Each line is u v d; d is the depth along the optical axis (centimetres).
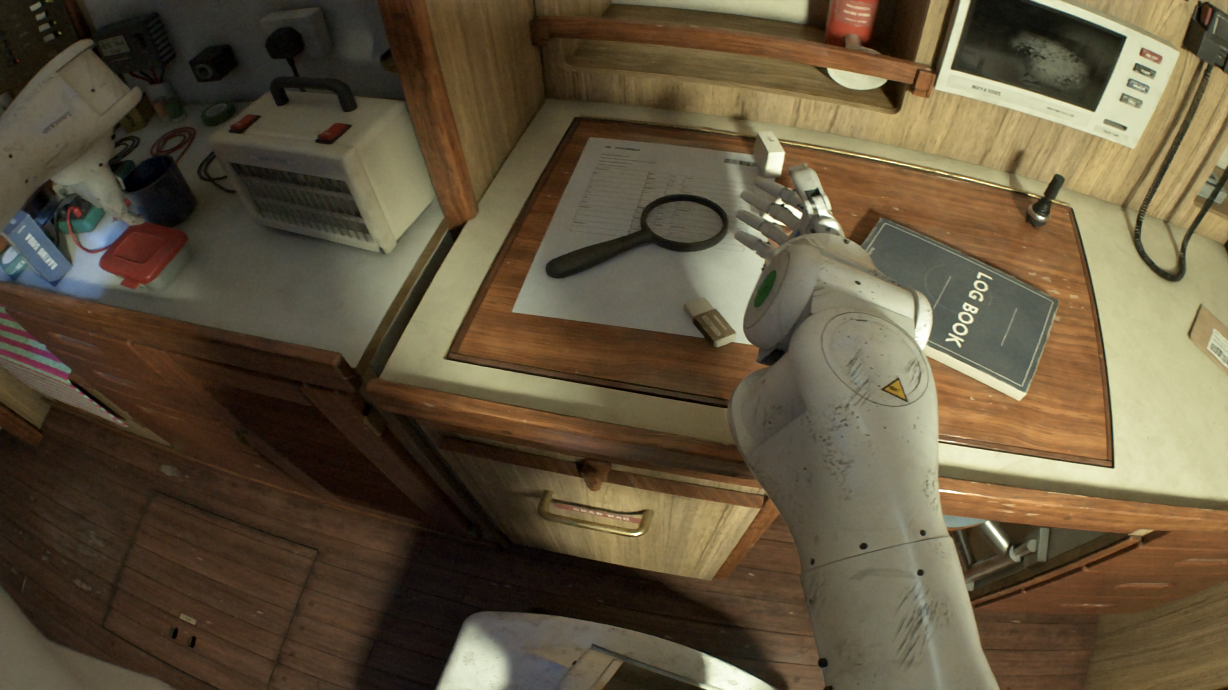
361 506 122.2
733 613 124.0
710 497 69.5
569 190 75.0
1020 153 73.1
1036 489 51.6
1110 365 60.0
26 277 74.0
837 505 31.9
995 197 74.0
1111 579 74.3
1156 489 51.6
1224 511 47.1
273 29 74.0
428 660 119.7
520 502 87.2
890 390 33.6
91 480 141.6
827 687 28.7
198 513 137.5
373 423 72.0
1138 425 55.8
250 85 88.8
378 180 61.8
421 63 53.2
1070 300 64.9
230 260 71.9
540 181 76.2
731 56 82.2
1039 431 56.4
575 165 77.6
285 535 134.9
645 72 79.9
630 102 83.7
